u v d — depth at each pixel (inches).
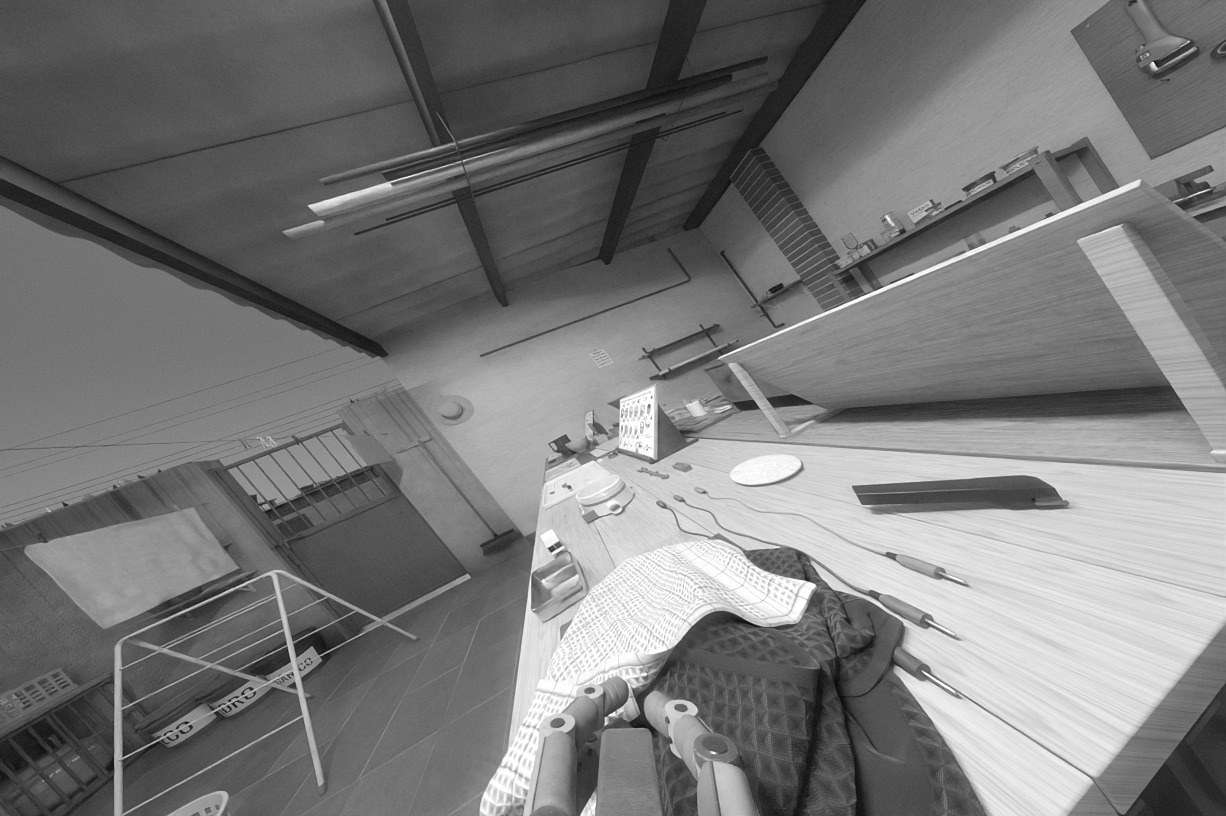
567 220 80.39
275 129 36.32
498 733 36.07
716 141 77.97
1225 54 35.57
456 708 42.60
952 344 13.32
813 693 5.83
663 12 43.97
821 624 7.81
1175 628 5.65
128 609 55.57
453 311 93.96
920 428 16.55
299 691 42.86
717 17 48.70
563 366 99.75
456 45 36.59
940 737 5.39
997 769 4.98
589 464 48.89
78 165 31.15
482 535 90.27
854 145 66.82
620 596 13.16
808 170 76.33
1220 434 8.01
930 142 58.17
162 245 38.10
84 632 71.53
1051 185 44.52
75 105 28.03
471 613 67.62
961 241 63.03
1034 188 52.31
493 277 78.62
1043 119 47.82
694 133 72.98
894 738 5.68
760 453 22.89
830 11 56.28
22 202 28.28
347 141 39.98
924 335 13.42
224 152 35.82
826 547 11.15
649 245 110.04
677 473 26.57
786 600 8.88
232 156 36.35
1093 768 4.63
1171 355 7.86
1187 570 6.36
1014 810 4.57
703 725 4.74
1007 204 55.57
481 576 86.28
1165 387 11.76
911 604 8.01
